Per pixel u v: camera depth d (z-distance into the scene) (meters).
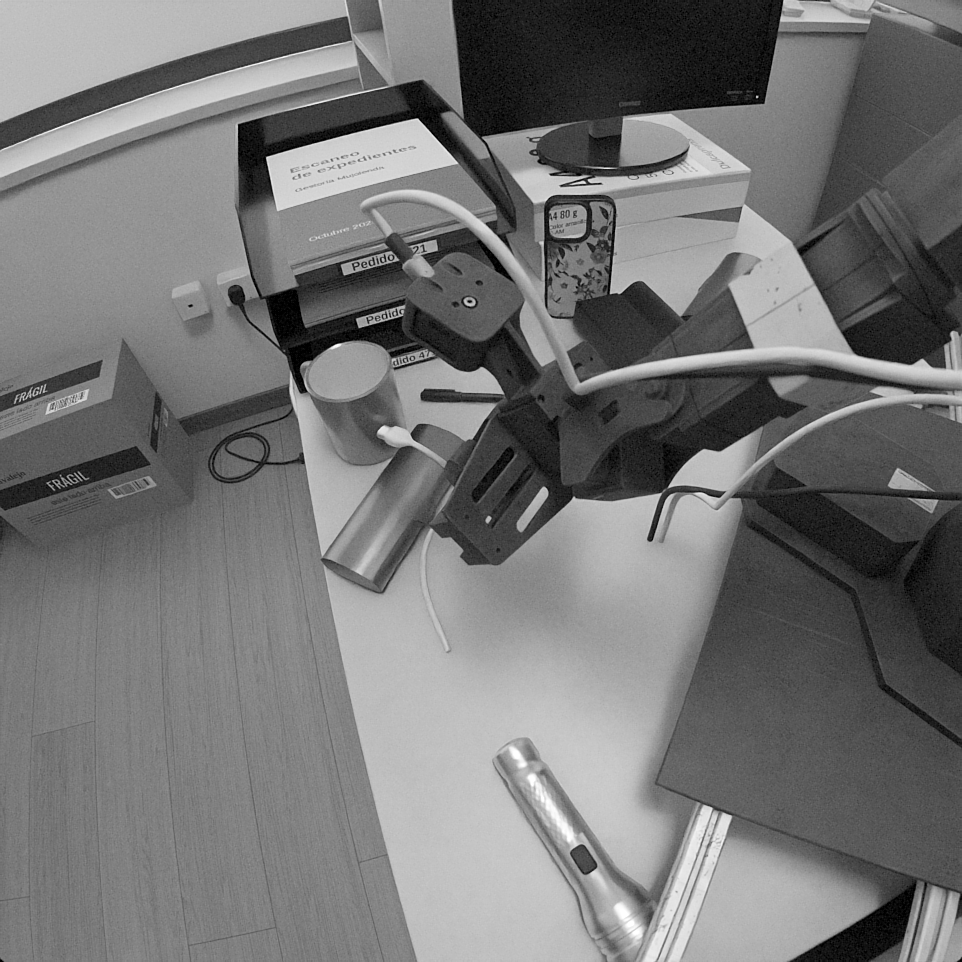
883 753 0.297
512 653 0.437
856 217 0.165
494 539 0.295
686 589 0.457
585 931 0.318
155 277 1.323
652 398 0.226
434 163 0.626
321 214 0.573
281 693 1.223
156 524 1.526
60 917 0.928
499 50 0.552
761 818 0.286
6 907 0.931
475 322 0.266
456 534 0.292
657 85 0.622
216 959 0.894
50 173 1.045
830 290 0.176
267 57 1.221
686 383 0.216
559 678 0.423
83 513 1.446
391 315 0.579
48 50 1.036
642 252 0.730
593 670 0.424
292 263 0.523
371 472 0.554
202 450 1.680
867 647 0.337
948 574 0.305
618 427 0.240
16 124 1.109
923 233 0.145
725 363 0.184
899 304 0.160
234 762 1.133
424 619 0.460
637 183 0.651
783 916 0.308
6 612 1.380
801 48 1.332
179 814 1.067
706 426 0.218
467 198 0.566
